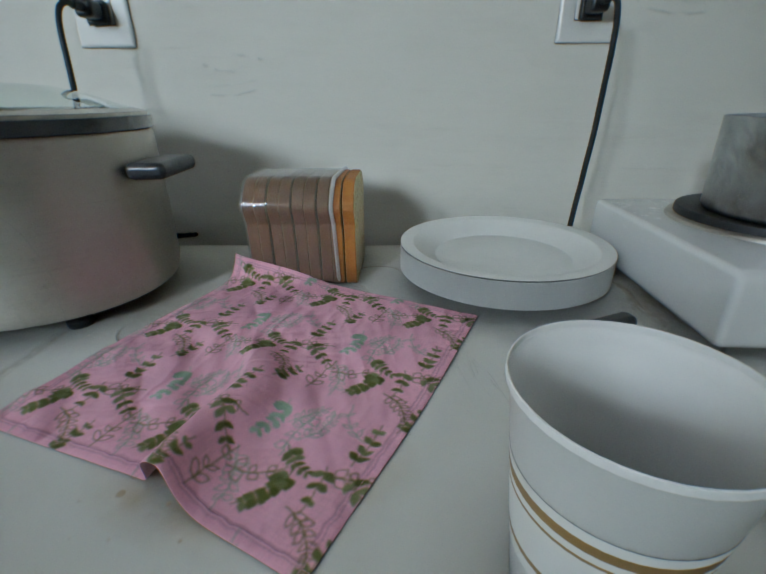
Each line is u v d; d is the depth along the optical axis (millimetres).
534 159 586
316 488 223
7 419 274
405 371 318
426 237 504
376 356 335
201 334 369
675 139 572
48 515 211
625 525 112
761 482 125
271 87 555
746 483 132
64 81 557
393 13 517
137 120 387
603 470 108
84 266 361
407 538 199
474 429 264
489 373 318
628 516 110
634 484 104
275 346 346
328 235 449
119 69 549
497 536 199
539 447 124
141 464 221
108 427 265
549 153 583
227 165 598
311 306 418
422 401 287
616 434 179
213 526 203
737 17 512
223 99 562
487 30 523
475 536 199
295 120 571
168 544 197
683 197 481
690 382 156
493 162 589
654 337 163
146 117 405
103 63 547
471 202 613
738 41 523
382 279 486
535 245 502
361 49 534
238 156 593
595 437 183
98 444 252
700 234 391
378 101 559
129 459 241
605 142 575
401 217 625
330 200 429
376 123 571
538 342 164
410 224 629
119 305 429
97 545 197
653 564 115
